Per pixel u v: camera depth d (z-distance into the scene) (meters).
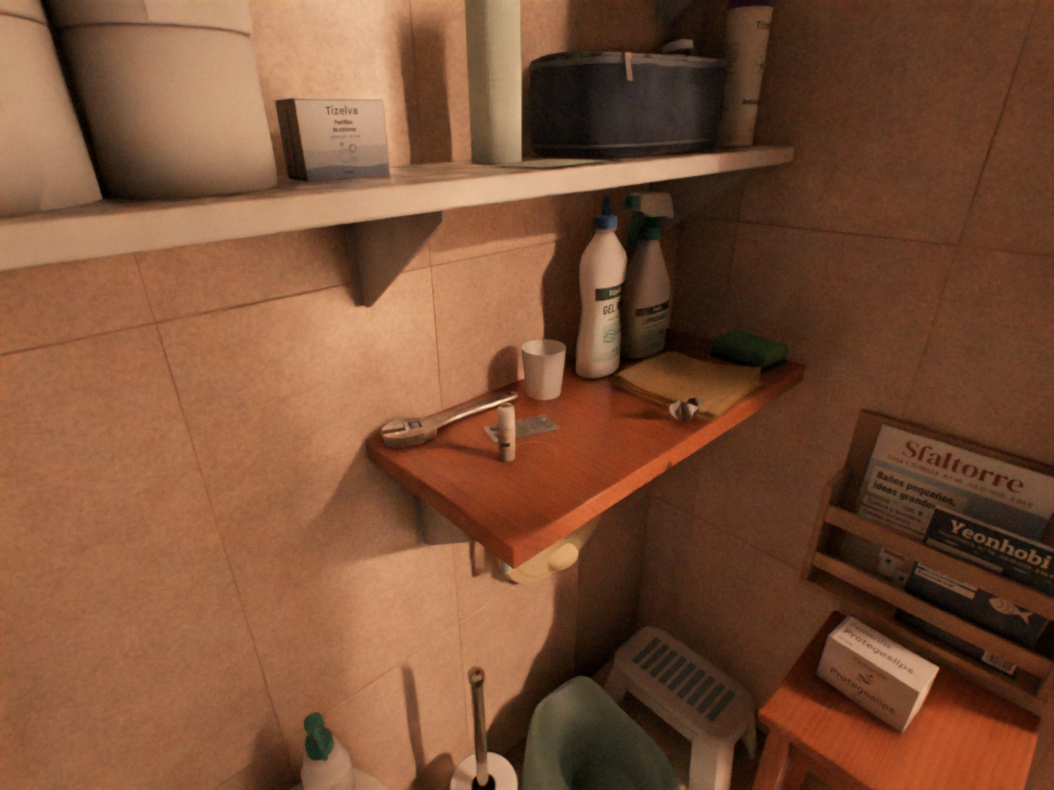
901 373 0.831
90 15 0.325
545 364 0.767
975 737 0.783
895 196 0.770
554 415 0.756
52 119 0.324
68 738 0.583
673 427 0.720
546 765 1.060
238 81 0.374
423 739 0.999
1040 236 0.677
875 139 0.767
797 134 0.835
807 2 0.776
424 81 0.612
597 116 0.603
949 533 0.784
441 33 0.608
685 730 1.134
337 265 0.613
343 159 0.474
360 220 0.409
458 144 0.665
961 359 0.772
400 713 0.933
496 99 0.567
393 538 0.797
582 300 0.821
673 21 0.810
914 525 0.857
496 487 0.611
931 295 0.775
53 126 0.325
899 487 0.859
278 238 0.563
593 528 1.097
